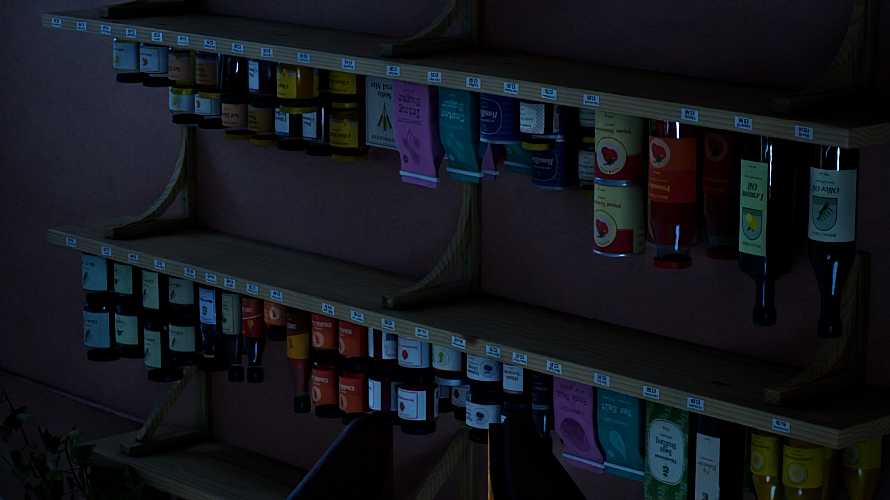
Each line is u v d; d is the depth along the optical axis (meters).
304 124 4.149
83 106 4.760
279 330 4.163
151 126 4.603
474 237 3.965
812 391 3.353
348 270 4.158
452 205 4.018
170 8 4.417
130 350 4.485
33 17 4.848
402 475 4.206
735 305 3.597
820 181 3.208
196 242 4.387
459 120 3.705
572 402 3.610
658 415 3.484
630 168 3.473
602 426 3.563
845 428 3.209
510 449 0.164
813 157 3.450
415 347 3.855
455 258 3.950
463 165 3.746
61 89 4.809
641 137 3.475
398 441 4.202
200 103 4.351
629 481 3.807
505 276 3.949
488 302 3.924
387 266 4.159
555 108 3.589
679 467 3.464
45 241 4.925
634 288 3.743
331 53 3.848
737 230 3.502
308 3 4.216
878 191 3.373
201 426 4.587
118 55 4.308
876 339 3.412
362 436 0.167
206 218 4.516
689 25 3.586
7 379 5.106
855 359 3.416
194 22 4.268
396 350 3.915
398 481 4.217
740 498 3.641
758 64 3.500
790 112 3.231
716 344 3.635
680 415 3.449
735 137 3.464
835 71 3.293
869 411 3.288
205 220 4.519
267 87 4.046
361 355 3.969
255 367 4.201
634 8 3.662
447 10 3.867
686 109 3.317
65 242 4.473
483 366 3.740
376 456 0.165
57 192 4.869
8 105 4.958
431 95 3.747
